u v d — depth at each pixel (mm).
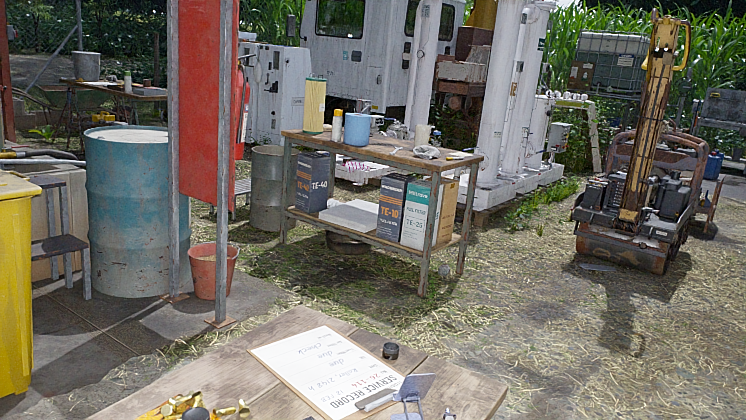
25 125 7406
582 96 8198
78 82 6116
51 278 3293
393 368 1234
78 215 3349
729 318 3665
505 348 3014
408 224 3558
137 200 3011
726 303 3905
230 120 2701
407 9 8259
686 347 3219
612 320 3471
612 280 4124
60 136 7177
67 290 3173
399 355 1296
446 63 8623
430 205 3386
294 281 3587
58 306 2990
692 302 3859
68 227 3111
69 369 2467
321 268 3832
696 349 3207
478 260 4265
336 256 4071
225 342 2810
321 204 4128
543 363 2901
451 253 4351
